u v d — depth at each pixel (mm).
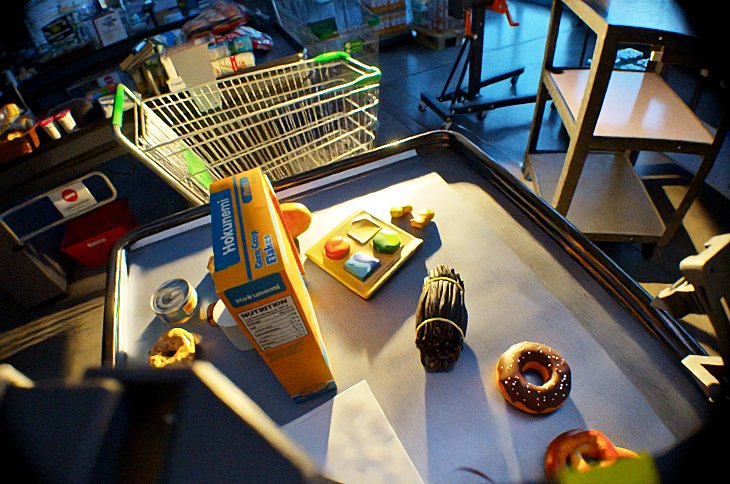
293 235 745
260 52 1797
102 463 69
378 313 616
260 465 68
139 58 1384
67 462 64
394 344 572
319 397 529
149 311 693
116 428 76
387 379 534
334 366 561
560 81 1506
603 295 587
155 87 1502
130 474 76
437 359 526
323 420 490
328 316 627
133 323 677
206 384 82
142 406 86
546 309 573
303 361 449
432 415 488
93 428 70
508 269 641
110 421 75
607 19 962
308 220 748
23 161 1358
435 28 3784
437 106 2560
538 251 674
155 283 745
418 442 466
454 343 508
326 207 837
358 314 621
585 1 1119
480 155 838
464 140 889
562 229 650
